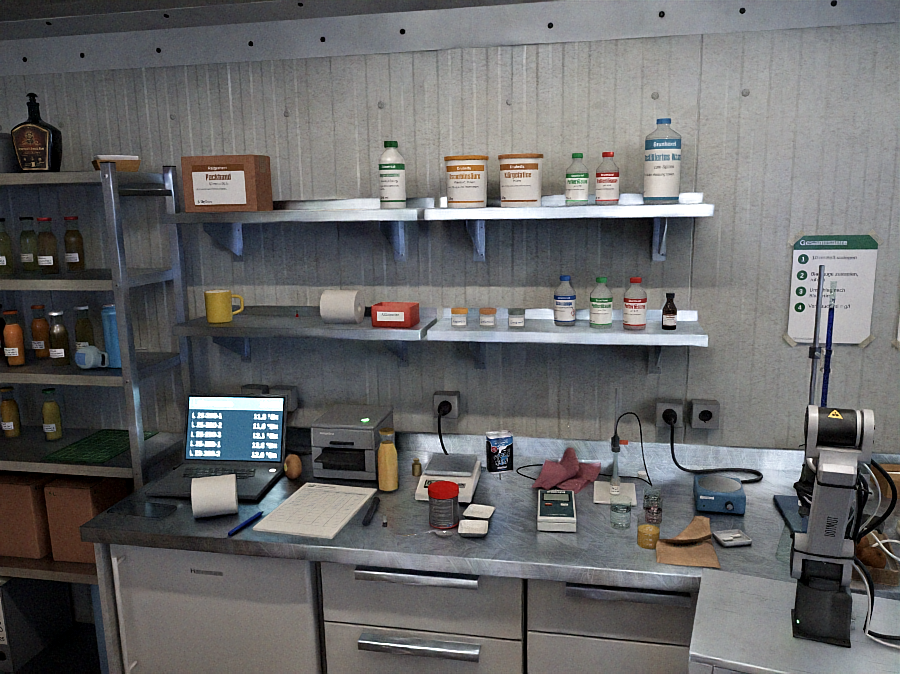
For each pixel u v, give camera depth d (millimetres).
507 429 2292
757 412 2129
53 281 2105
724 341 2111
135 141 2354
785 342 2077
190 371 2420
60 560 2369
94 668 2465
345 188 2245
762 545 1668
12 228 2503
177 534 1781
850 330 2026
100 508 2351
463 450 2300
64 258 2485
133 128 2347
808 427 1146
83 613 2760
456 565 1646
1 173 2072
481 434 2295
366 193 2236
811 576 1267
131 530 1807
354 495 1978
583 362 2204
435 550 1674
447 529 1779
